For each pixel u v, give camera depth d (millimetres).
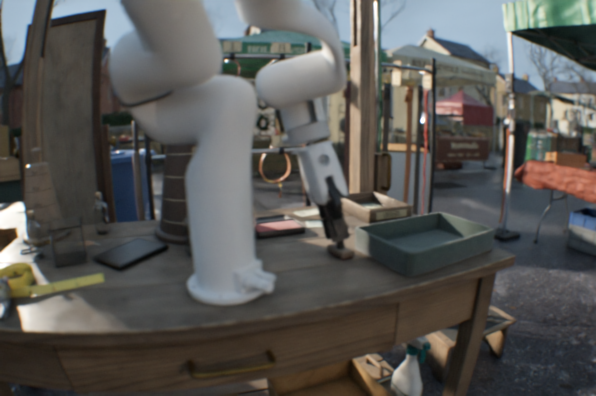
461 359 690
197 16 330
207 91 431
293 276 575
